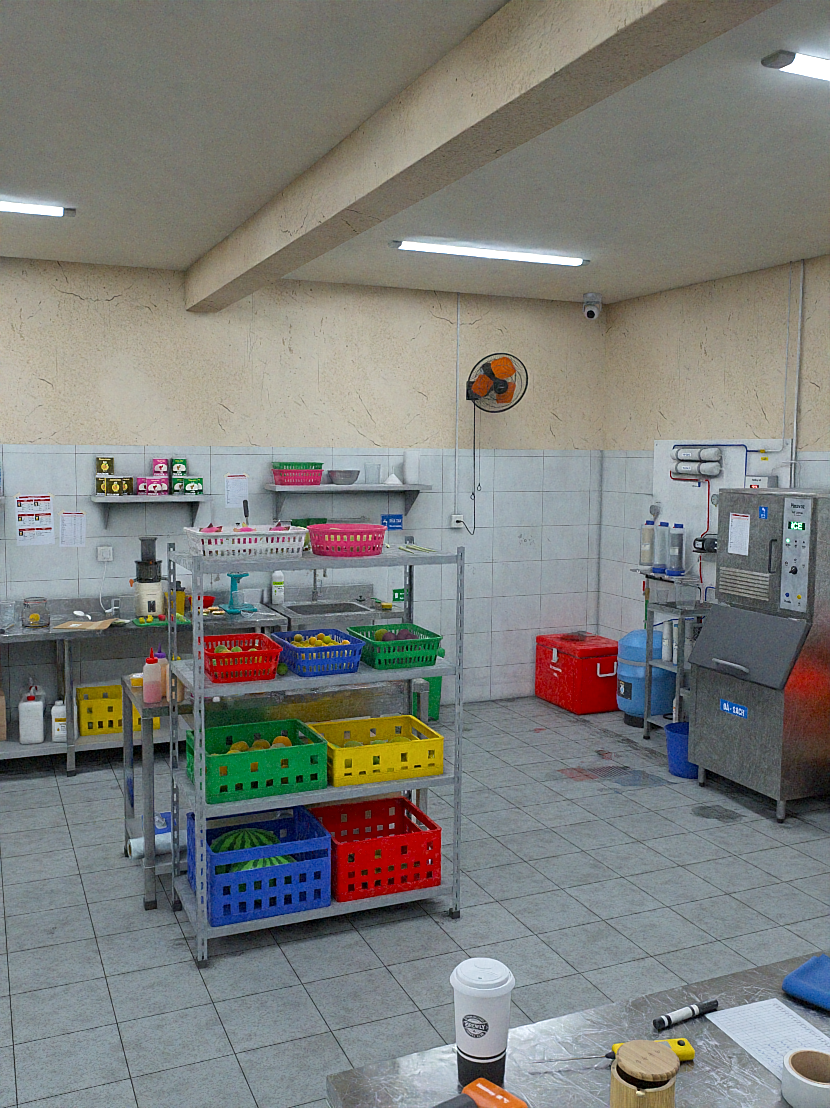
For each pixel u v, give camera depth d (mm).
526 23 2340
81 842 4572
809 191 4146
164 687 4007
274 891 3575
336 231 3876
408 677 3691
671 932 3765
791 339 5699
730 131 3384
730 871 4320
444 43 2675
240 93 3065
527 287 6632
